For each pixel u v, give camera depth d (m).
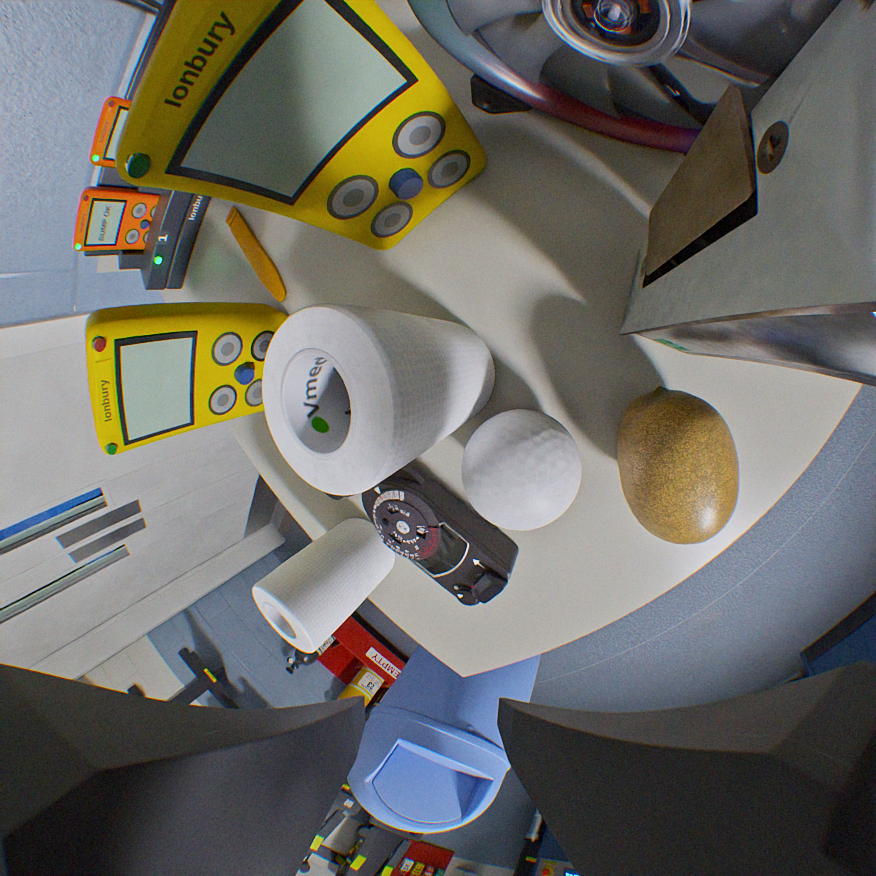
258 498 1.464
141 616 0.832
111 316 0.063
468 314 0.117
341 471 0.062
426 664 0.733
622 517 0.111
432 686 0.640
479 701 0.594
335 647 1.567
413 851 0.517
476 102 0.078
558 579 0.131
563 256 0.096
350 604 0.129
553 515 0.087
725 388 0.082
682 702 0.957
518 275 0.105
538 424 0.088
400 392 0.053
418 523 0.125
